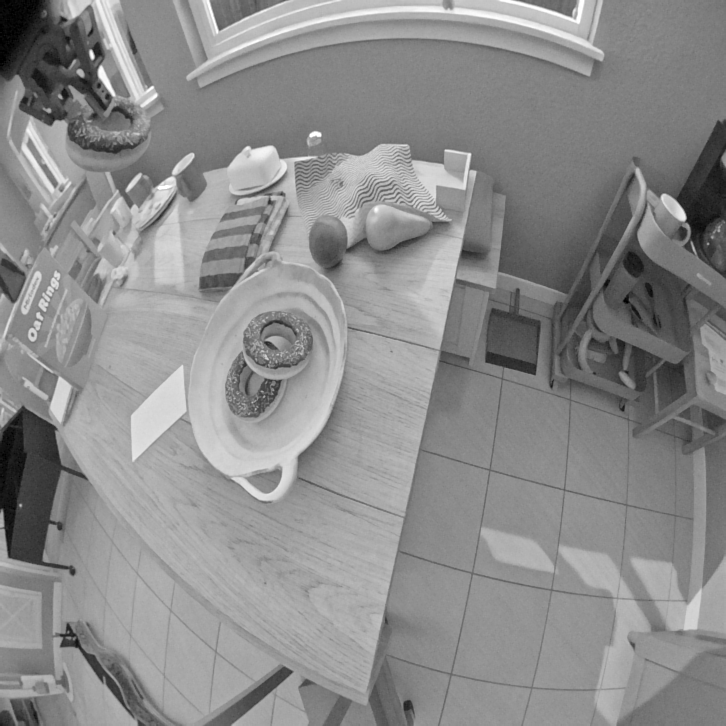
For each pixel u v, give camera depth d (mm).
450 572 1002
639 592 926
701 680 419
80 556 913
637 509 1035
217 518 348
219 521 347
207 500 356
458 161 525
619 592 937
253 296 399
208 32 529
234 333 397
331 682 311
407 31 558
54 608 681
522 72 593
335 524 350
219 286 459
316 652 299
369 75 699
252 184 552
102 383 427
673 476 1066
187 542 335
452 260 472
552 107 648
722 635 573
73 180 904
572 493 1073
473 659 900
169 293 489
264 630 305
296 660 295
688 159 544
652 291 865
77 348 394
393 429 386
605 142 663
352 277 466
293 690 851
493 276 823
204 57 606
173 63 546
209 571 324
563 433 1149
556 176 835
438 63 636
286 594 321
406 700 854
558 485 1085
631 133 596
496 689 858
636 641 780
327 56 646
